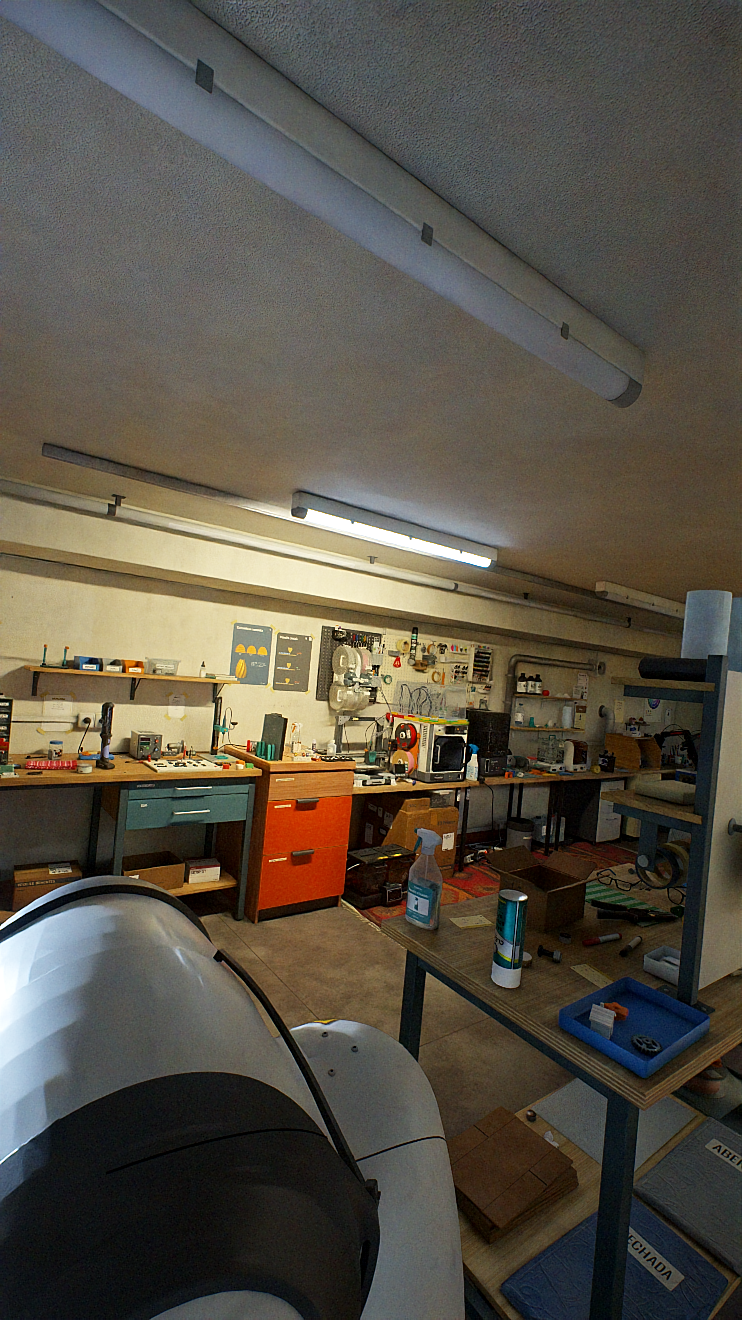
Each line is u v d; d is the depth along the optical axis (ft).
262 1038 0.614
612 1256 3.352
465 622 15.340
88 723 11.217
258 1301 0.393
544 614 17.029
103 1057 0.497
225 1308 0.380
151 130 2.816
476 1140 5.306
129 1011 0.549
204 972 0.652
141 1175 0.400
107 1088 0.470
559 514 8.372
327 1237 0.449
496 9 2.186
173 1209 0.387
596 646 19.498
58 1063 0.497
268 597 13.457
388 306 3.981
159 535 10.427
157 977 0.606
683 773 20.581
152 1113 0.441
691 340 4.062
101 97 2.675
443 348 4.425
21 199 3.333
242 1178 0.419
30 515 9.241
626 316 3.865
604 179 2.856
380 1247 0.657
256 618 13.353
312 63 2.437
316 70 2.463
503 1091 7.246
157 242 3.571
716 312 3.751
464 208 3.103
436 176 2.922
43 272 3.966
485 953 4.508
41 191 3.260
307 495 8.431
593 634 18.545
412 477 7.364
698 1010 3.949
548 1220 4.774
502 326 3.513
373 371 4.855
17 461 8.214
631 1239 4.629
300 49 2.387
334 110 2.629
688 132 2.588
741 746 4.240
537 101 2.509
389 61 2.401
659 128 2.581
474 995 4.311
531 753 19.565
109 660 11.364
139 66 2.196
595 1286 3.421
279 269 3.710
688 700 4.172
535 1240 4.594
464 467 6.855
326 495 8.468
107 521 9.908
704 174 2.785
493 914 5.277
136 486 8.908
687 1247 4.601
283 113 2.499
